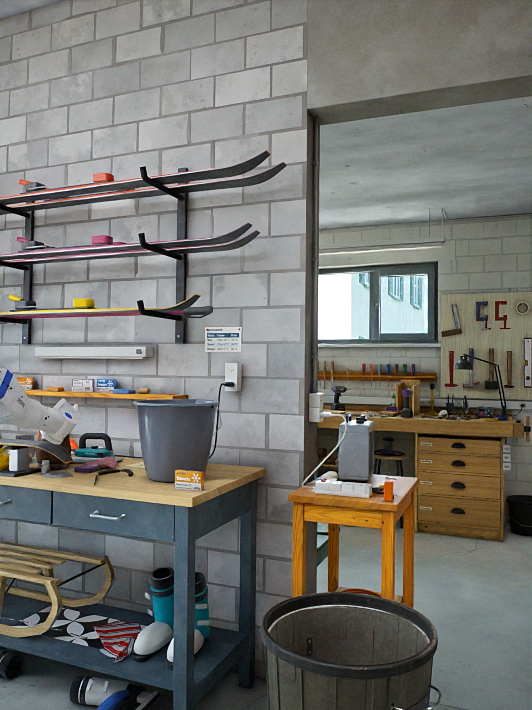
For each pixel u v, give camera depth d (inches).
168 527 73.66
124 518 75.97
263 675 92.94
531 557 154.85
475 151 136.31
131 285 104.30
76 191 98.43
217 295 97.87
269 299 94.43
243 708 84.76
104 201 104.37
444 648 103.77
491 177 154.67
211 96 99.40
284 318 93.34
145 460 80.64
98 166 107.81
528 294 188.31
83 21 110.21
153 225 102.96
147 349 100.51
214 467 92.49
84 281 108.26
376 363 207.40
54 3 113.06
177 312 94.80
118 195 100.61
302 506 84.11
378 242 190.07
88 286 107.82
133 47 105.72
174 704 72.49
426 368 200.95
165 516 73.86
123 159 105.76
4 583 90.77
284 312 93.37
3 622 92.33
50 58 112.94
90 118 108.84
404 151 137.16
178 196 98.45
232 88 97.95
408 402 182.28
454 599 126.23
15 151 115.54
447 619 116.01
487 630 111.05
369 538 171.71
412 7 87.08
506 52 81.96
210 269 98.50
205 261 98.89
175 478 76.01
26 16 115.66
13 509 83.20
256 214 95.67
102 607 99.05
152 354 101.94
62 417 74.06
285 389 92.94
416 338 205.67
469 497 172.27
